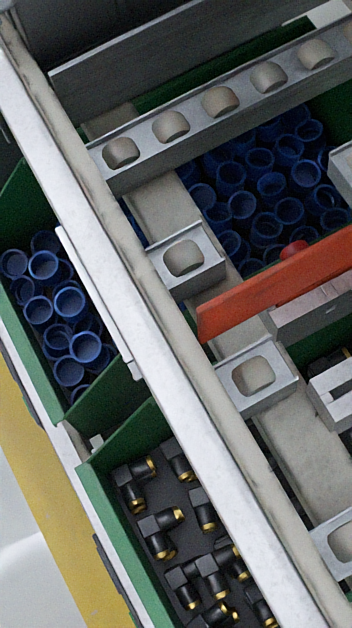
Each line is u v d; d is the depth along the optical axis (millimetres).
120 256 491
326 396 452
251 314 462
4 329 877
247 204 846
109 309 479
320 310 479
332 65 518
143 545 761
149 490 778
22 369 860
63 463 823
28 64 506
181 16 507
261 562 424
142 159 508
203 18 519
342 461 463
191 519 765
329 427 464
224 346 492
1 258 833
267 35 749
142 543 762
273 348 465
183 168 870
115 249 491
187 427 451
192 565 719
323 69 517
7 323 766
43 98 496
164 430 747
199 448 447
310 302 472
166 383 460
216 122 511
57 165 514
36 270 818
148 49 520
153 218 525
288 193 841
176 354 460
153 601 671
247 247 830
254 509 433
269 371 457
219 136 527
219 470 442
